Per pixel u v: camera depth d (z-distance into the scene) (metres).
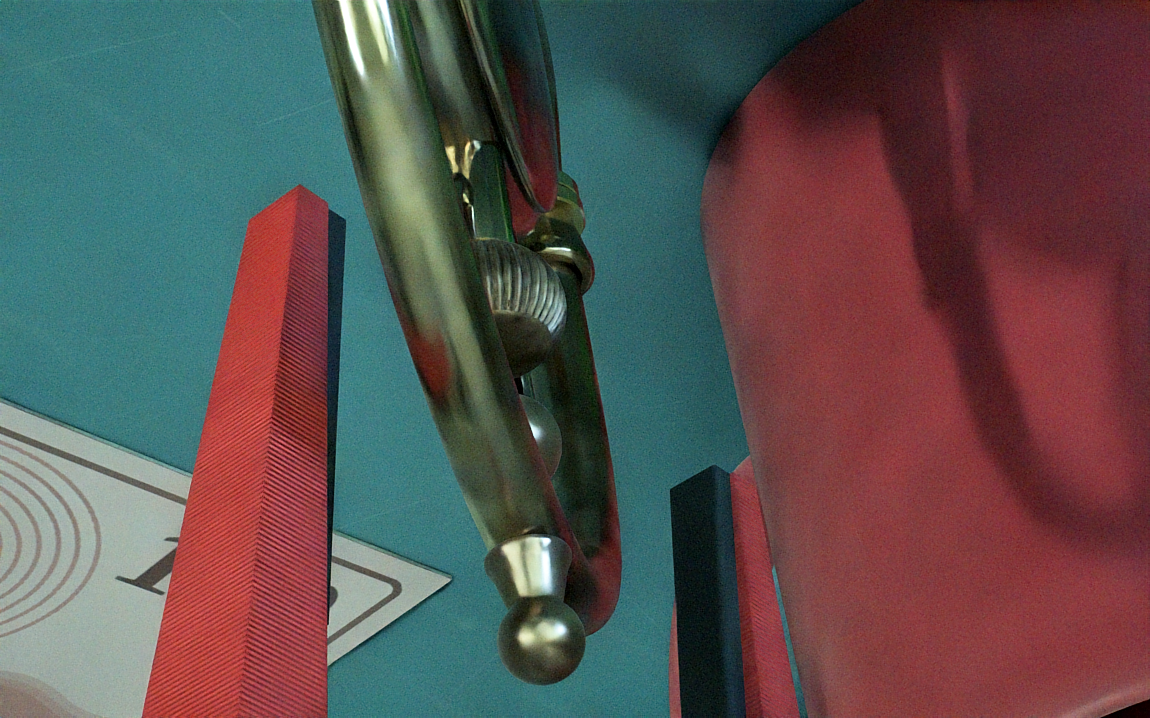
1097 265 0.277
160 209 0.320
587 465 0.206
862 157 0.298
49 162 0.311
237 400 0.161
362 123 0.149
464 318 0.152
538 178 0.189
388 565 0.389
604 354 0.357
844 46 0.307
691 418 0.372
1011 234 0.282
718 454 0.380
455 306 0.151
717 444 0.378
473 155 0.180
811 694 0.290
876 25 0.305
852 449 0.284
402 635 0.407
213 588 0.150
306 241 0.169
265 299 0.166
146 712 0.148
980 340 0.277
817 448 0.290
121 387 0.347
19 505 0.364
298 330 0.163
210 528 0.155
